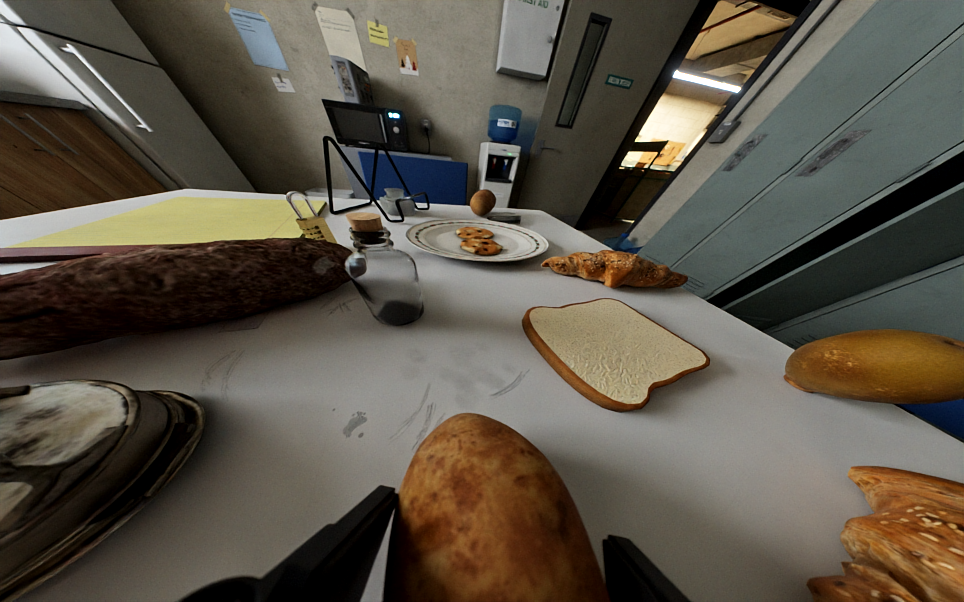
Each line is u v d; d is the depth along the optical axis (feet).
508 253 0.942
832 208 2.409
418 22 4.428
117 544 0.219
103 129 3.535
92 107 3.326
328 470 0.284
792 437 0.382
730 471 0.328
